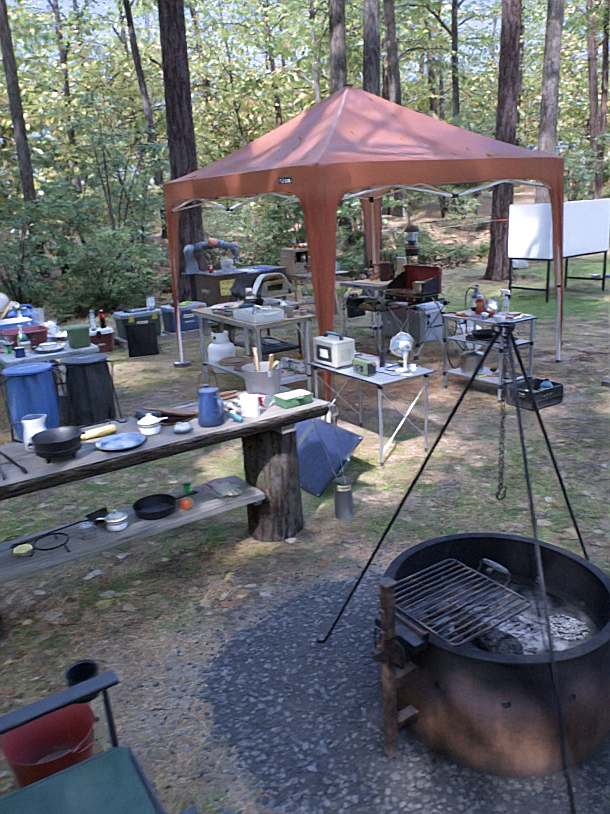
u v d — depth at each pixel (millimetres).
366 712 2493
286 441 3684
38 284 12872
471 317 6152
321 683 2657
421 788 2161
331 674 2704
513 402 5879
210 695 2626
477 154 6378
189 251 10638
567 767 1923
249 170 6184
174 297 7869
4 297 6647
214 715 2520
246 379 3749
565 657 2063
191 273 10744
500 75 13036
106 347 9208
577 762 2214
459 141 6628
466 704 2161
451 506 4078
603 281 11785
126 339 9322
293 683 2666
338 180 5245
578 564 2590
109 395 5468
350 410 6038
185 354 8749
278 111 44947
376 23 11211
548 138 16434
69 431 3115
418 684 2279
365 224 9252
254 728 2449
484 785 2158
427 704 2265
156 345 8822
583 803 2072
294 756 2312
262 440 3614
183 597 3297
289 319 5798
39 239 13261
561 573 2677
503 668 2076
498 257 13865
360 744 2345
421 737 2330
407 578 2445
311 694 2601
